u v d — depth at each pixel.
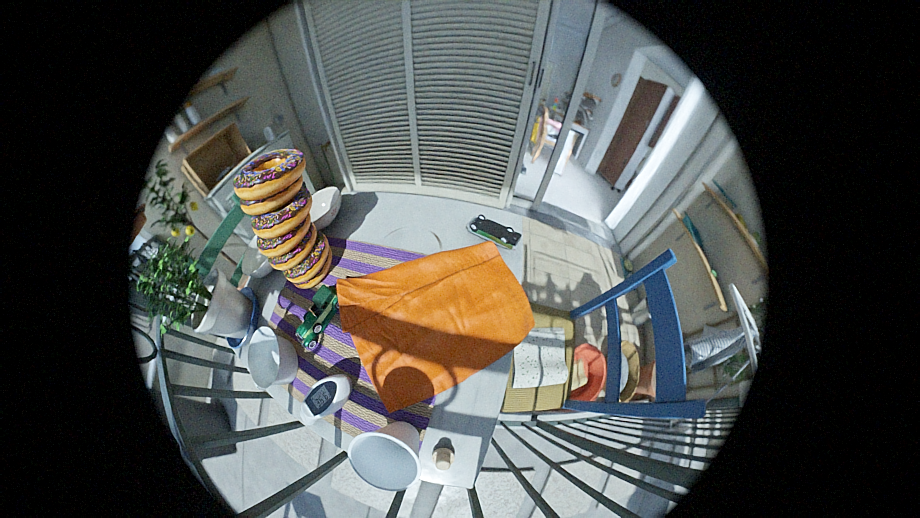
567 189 1.710
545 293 1.066
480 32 0.279
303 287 0.250
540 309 0.555
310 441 0.539
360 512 0.339
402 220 0.348
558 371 0.424
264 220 0.133
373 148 1.092
